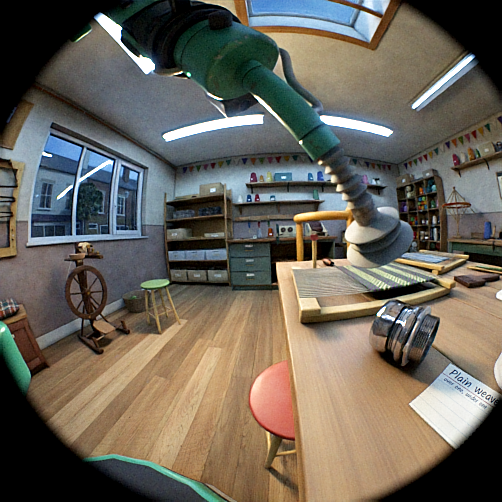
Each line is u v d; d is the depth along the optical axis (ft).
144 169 7.075
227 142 7.874
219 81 0.181
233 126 6.409
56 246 2.244
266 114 5.637
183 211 9.075
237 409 1.728
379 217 0.233
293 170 9.556
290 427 0.617
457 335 0.252
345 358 0.418
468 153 2.414
